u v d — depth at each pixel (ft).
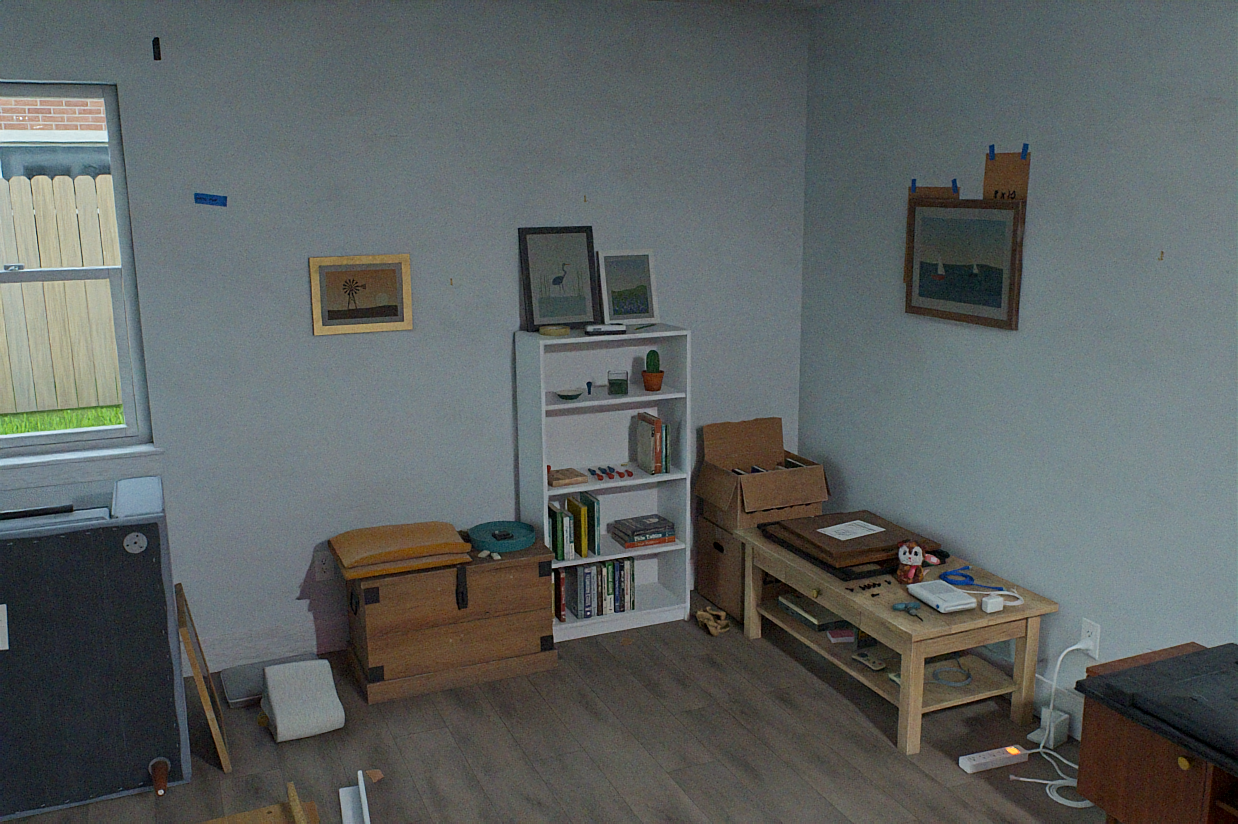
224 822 9.974
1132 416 10.541
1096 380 10.903
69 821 10.236
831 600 12.321
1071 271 11.067
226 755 10.999
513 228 13.777
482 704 12.438
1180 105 9.748
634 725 11.928
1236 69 9.227
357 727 11.943
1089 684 8.864
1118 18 10.266
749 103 14.747
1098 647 11.194
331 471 13.452
